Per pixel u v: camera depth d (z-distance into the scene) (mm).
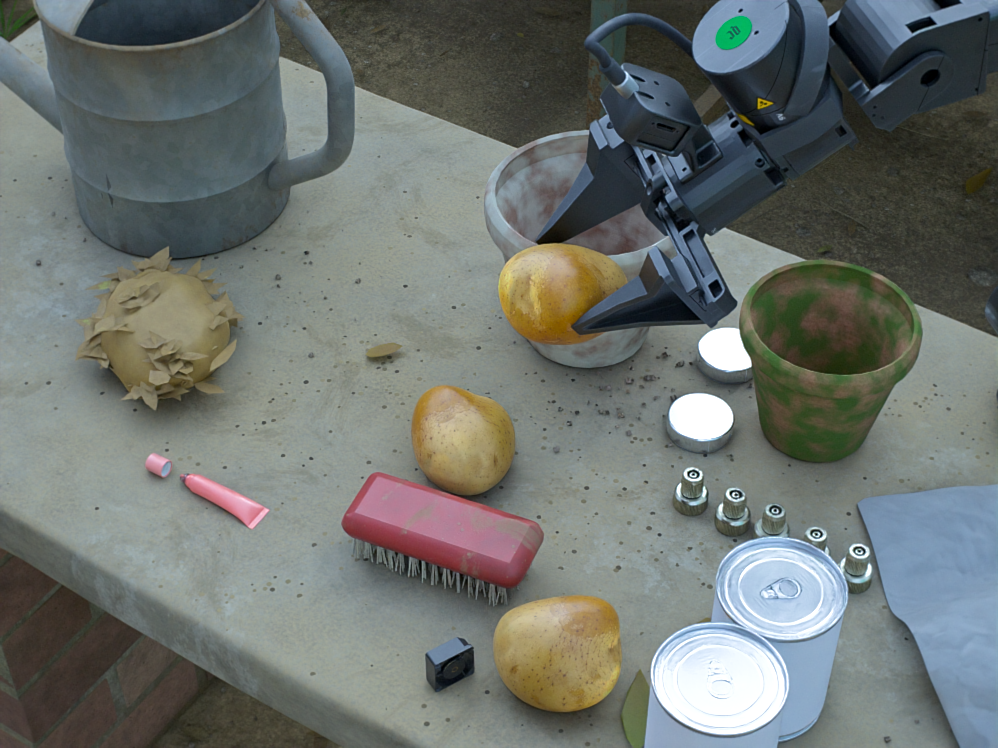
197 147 1417
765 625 1087
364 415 1363
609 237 1432
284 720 1934
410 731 1160
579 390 1384
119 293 1397
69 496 1303
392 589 1243
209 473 1320
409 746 1160
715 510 1296
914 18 1032
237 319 1421
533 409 1369
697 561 1262
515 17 2910
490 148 1602
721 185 1073
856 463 1329
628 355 1401
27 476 1318
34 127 1623
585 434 1350
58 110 1470
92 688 1755
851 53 1068
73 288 1466
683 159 1081
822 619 1090
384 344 1412
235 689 1965
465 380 1391
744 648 1074
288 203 1545
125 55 1349
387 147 1603
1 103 1649
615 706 1174
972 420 1361
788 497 1305
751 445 1342
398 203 1546
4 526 1311
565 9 2926
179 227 1467
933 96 1051
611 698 1178
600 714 1169
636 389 1385
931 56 1029
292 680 1193
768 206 2565
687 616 1227
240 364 1402
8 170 1578
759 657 1070
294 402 1373
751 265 1489
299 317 1441
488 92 2762
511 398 1377
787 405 1279
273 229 1520
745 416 1364
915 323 1274
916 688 1184
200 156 1423
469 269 1484
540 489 1310
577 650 1139
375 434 1349
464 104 2740
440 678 1186
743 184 1072
